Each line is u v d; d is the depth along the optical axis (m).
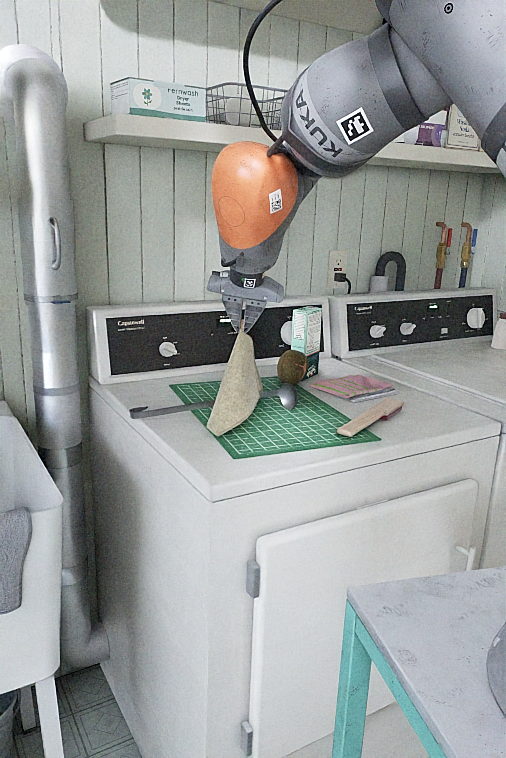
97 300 1.532
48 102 1.224
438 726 0.536
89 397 1.527
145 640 1.350
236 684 1.097
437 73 0.582
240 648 1.078
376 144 0.754
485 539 1.385
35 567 0.995
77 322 1.522
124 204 1.503
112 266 1.529
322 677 1.161
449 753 0.518
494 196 2.073
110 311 1.439
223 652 1.060
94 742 1.564
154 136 1.258
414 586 0.731
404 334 1.875
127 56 1.416
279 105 1.641
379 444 1.144
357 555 1.118
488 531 1.377
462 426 1.255
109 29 1.381
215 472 1.001
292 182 0.898
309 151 0.766
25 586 0.997
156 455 1.149
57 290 1.324
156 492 1.173
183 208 1.582
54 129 1.244
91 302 1.526
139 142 1.383
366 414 1.236
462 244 2.130
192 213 1.598
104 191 1.471
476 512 1.330
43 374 1.376
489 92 0.542
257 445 1.110
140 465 1.238
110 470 1.437
